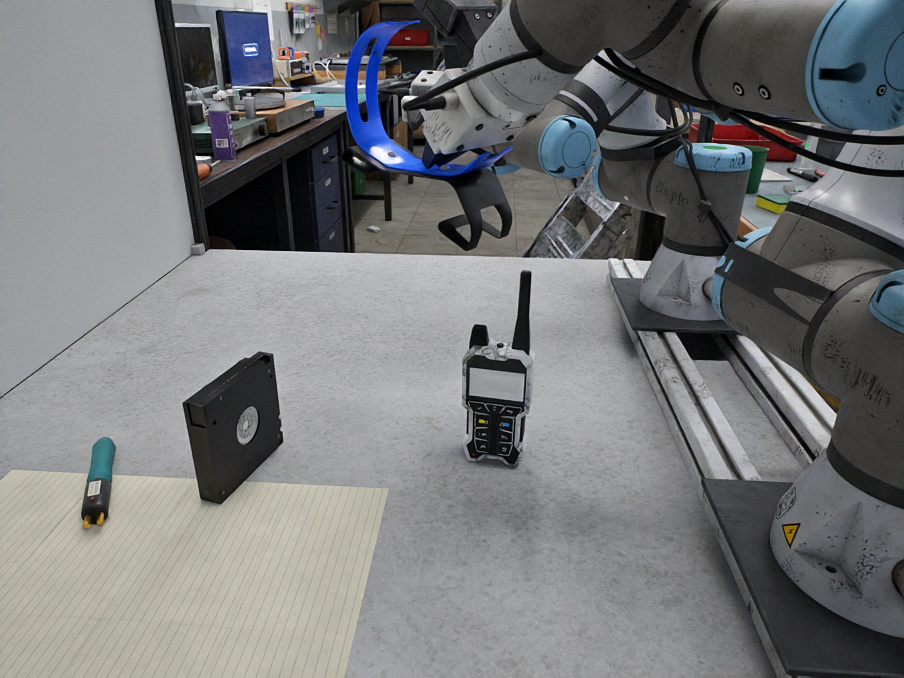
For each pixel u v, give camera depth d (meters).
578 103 0.685
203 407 0.538
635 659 0.441
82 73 0.877
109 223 0.951
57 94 0.828
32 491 0.598
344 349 0.864
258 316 0.962
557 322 0.946
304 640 0.454
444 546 0.537
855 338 0.401
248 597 0.488
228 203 2.523
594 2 0.363
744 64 0.334
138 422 0.703
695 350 0.865
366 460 0.643
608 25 0.375
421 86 0.633
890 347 0.374
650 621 0.470
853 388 0.405
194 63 2.510
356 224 4.086
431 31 6.646
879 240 0.439
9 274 0.756
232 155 1.679
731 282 0.508
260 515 0.570
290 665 0.436
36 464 0.635
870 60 0.275
